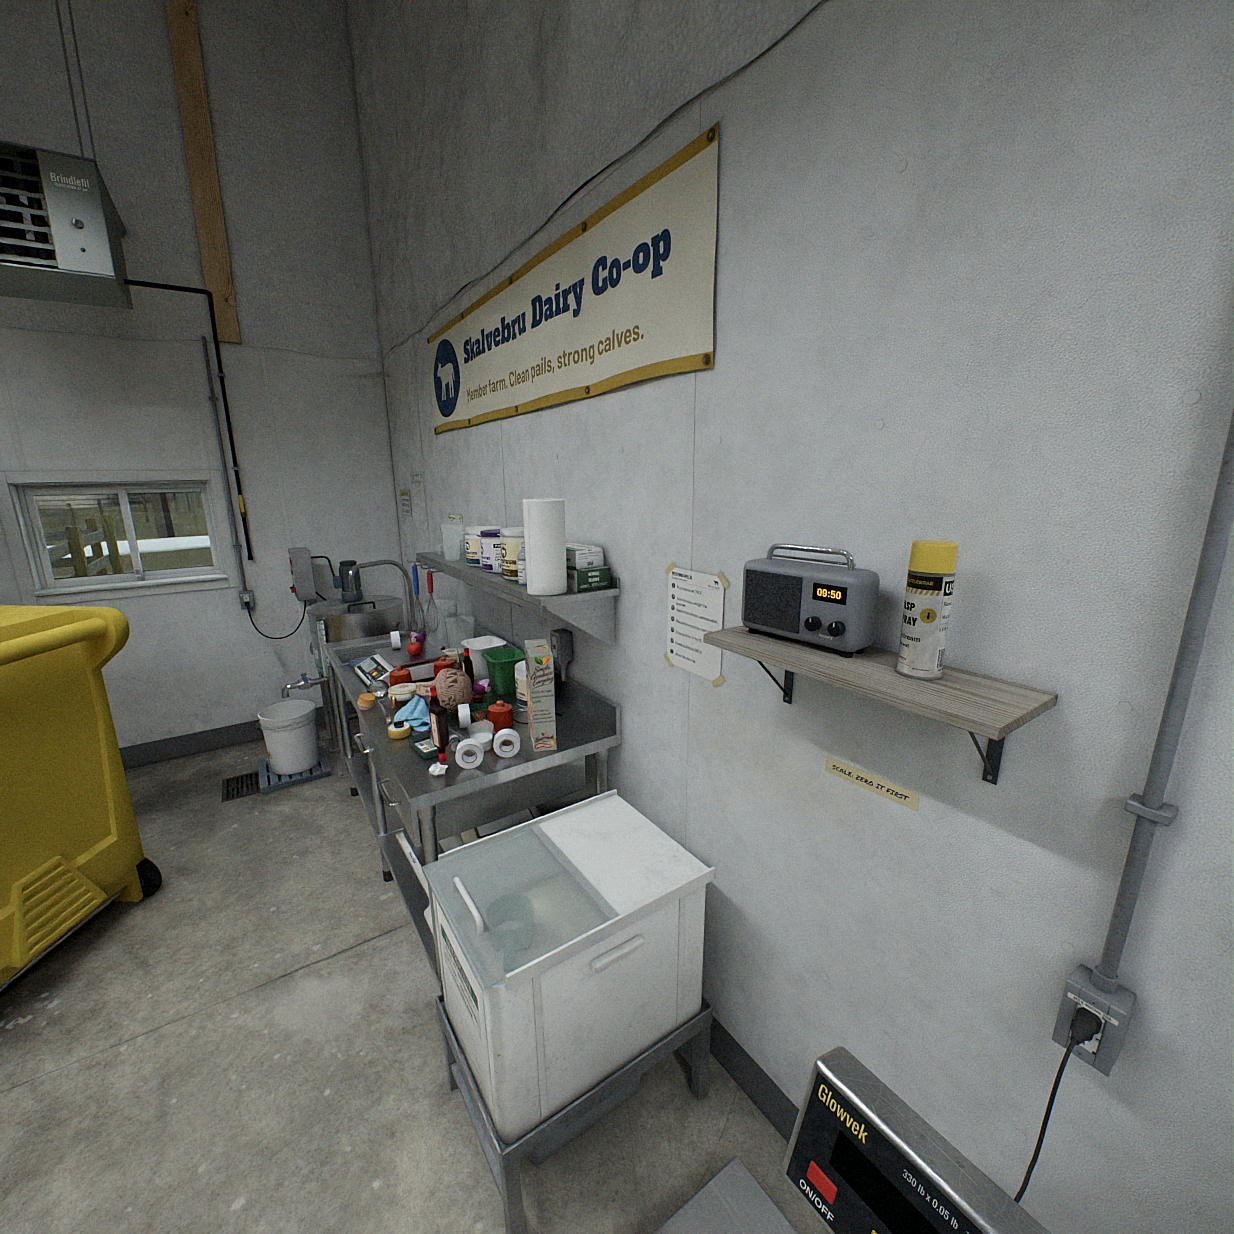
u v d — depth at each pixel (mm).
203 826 2863
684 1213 1260
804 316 1081
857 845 1153
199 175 3068
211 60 3013
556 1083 1244
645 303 1438
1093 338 726
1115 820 780
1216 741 682
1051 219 744
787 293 1105
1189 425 663
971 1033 1000
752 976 1491
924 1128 570
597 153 1524
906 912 1079
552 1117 1244
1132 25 648
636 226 1423
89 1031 1769
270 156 3247
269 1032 1774
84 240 2067
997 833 918
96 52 2749
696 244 1267
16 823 1820
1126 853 775
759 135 1103
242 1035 1763
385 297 3320
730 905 1526
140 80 2869
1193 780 705
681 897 1360
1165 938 749
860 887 1161
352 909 2299
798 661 977
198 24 2957
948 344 875
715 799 1516
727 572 1356
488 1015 1132
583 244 1645
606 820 1632
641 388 1530
